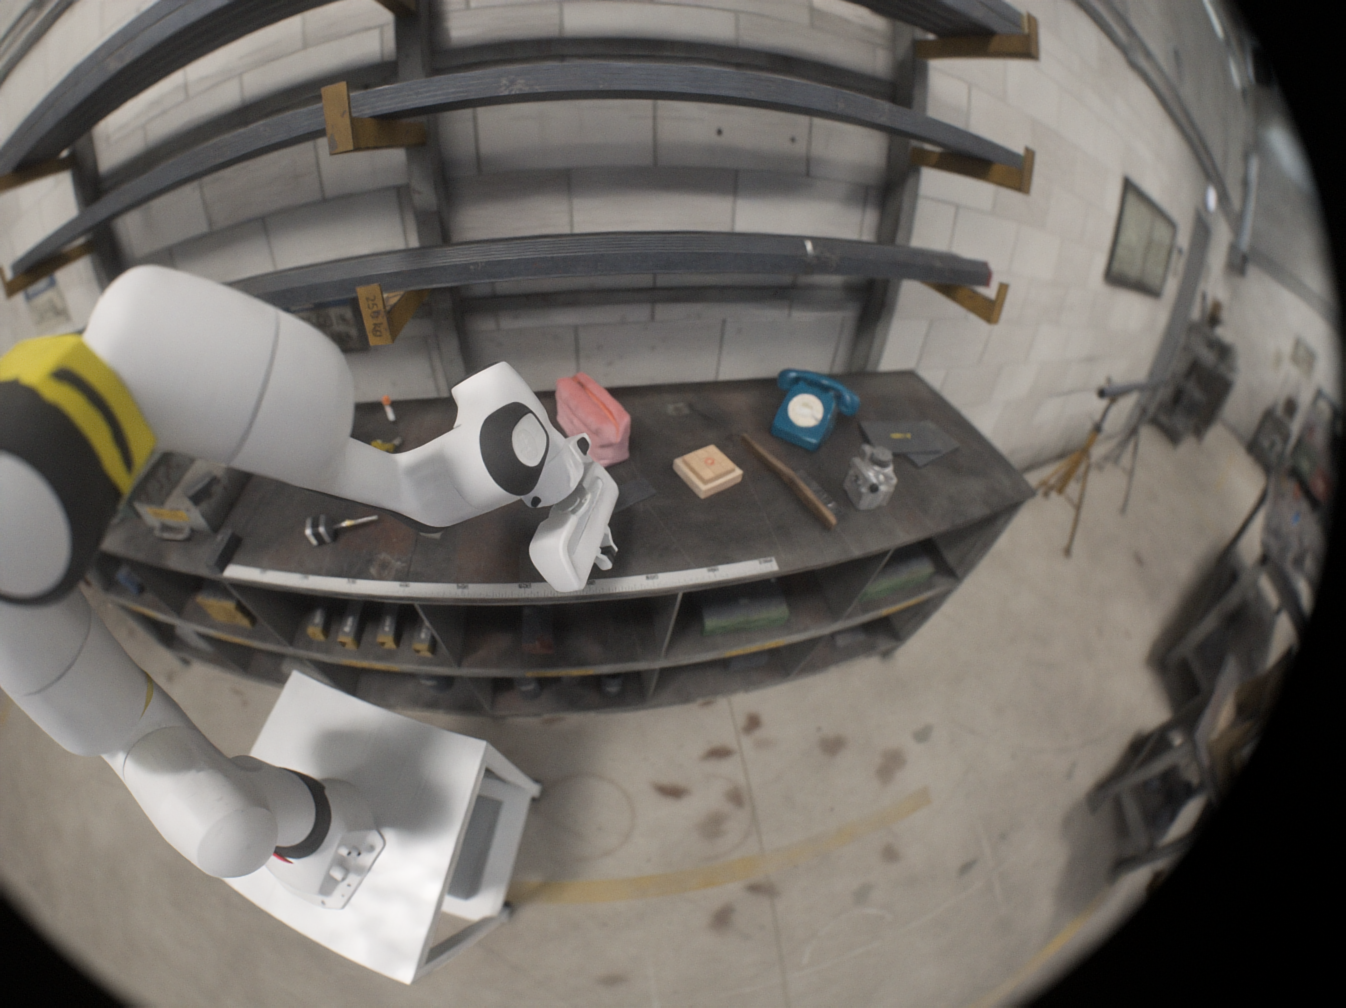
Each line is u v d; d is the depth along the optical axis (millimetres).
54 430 89
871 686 1046
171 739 175
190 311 167
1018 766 553
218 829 127
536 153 891
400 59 676
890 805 667
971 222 961
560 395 935
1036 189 864
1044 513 1439
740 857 666
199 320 171
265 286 676
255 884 213
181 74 631
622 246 687
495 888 535
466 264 682
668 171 924
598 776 946
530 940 485
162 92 641
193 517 659
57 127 377
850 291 1072
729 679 1073
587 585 632
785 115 840
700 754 977
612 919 544
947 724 824
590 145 887
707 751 982
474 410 434
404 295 690
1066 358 1278
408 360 1162
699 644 852
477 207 952
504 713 1024
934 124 514
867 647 1066
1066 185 829
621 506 765
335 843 280
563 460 508
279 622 798
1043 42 546
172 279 165
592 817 832
